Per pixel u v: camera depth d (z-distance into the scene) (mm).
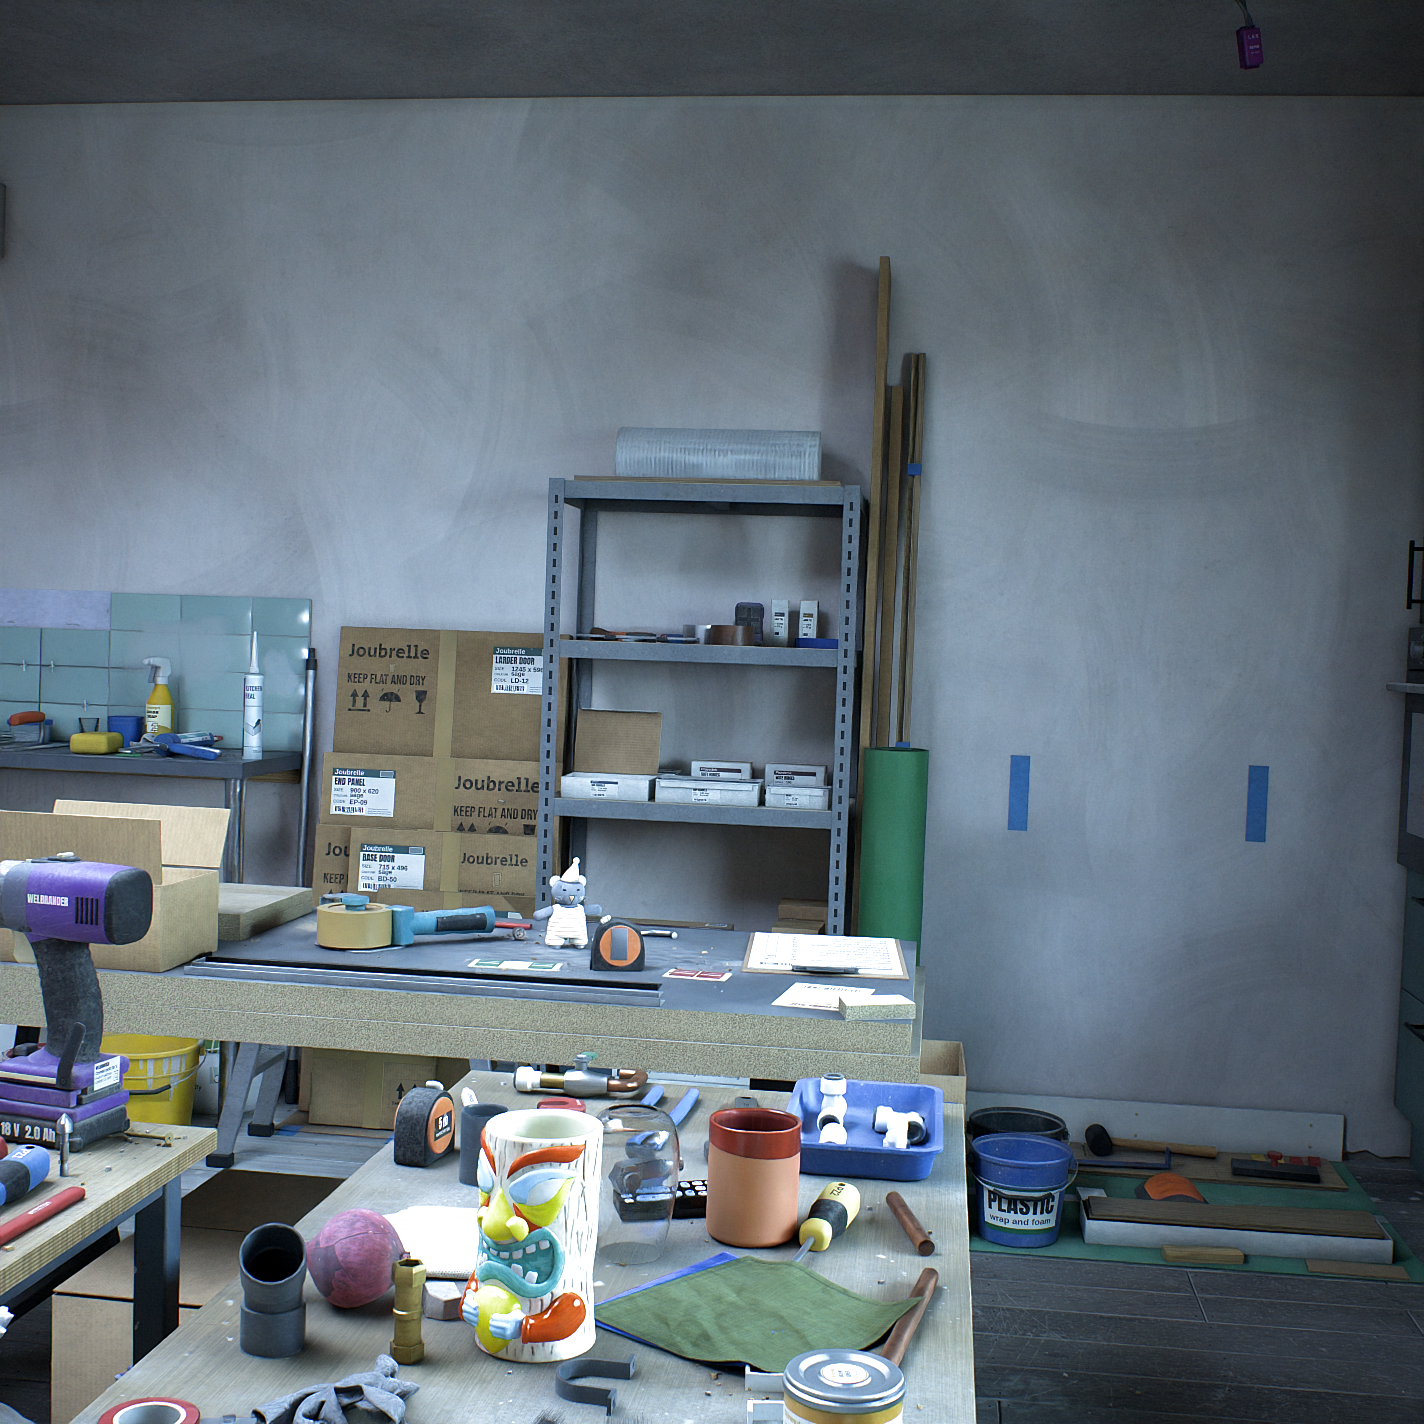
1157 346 4290
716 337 4435
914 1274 1419
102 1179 1336
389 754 4500
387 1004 2112
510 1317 1205
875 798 3959
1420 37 3793
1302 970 4292
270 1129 4176
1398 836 4242
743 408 4432
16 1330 2967
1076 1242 3622
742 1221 1463
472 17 3907
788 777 4313
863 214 4376
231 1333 1246
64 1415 2215
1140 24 3796
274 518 4606
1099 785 4343
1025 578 4351
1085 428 4320
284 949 2362
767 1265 1413
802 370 4409
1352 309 4226
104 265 4647
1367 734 4253
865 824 3987
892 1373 1041
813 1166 1676
